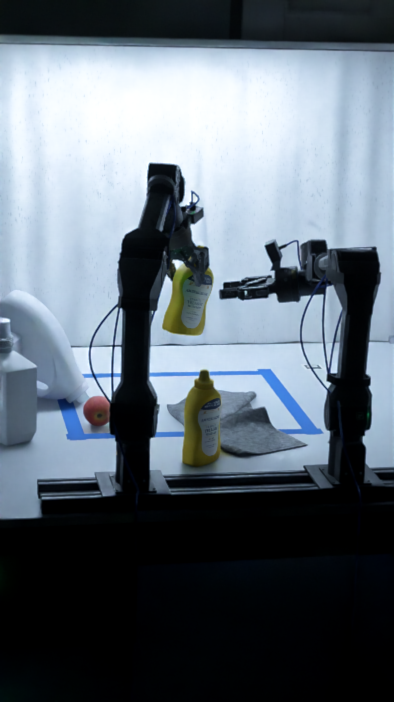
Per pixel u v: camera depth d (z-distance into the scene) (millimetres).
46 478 2902
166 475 2853
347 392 2798
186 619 3643
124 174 3733
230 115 3739
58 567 3425
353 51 3760
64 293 3792
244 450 3055
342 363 2779
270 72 3730
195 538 2788
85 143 3689
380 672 3413
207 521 2783
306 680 3365
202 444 2982
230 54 3698
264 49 3713
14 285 3748
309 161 3815
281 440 3156
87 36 3396
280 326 3917
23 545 2728
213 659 3447
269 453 3085
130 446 2733
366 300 2737
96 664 3405
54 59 3623
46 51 3613
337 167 3824
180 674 3372
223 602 3743
